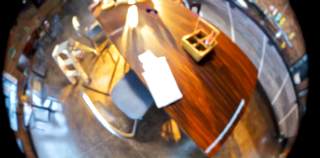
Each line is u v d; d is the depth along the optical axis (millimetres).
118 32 701
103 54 1741
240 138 1024
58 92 1440
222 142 378
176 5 860
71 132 1135
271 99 1032
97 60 1693
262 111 1133
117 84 824
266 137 837
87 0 3600
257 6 1262
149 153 1084
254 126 1051
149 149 1110
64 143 1008
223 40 655
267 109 1118
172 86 480
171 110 472
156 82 472
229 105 460
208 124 431
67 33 2283
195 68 558
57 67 1713
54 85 1509
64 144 998
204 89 507
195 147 1086
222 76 533
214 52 604
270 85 1007
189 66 564
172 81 484
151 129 1228
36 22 2653
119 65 1626
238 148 949
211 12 1500
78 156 950
